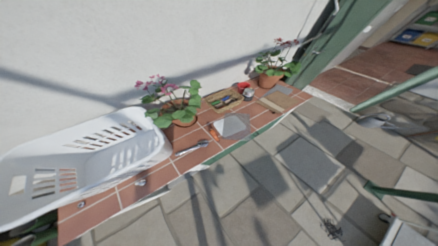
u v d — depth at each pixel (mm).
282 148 1470
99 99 535
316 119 1740
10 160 424
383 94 1450
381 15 1622
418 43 3279
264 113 831
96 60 421
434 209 1075
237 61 822
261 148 1470
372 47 3410
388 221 969
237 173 1288
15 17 281
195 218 1053
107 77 482
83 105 520
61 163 537
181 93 784
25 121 455
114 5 344
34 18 294
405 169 1296
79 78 437
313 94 2116
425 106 1280
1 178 382
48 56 355
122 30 395
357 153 1416
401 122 1496
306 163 1348
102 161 623
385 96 1442
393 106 1457
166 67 582
